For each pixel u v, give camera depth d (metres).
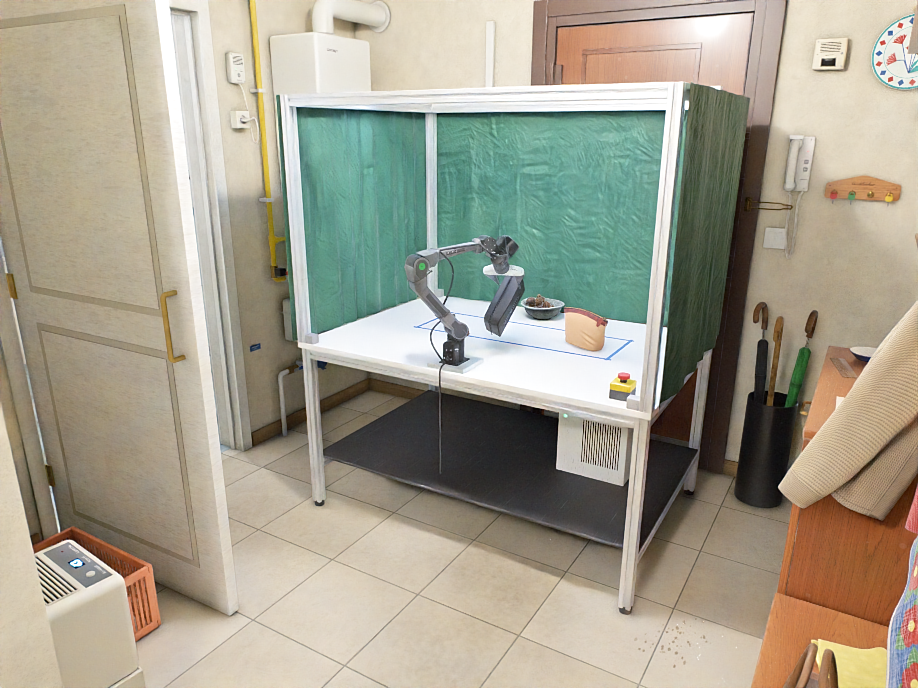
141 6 1.759
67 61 1.950
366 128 2.952
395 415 3.374
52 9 1.927
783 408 2.848
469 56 3.421
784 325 2.989
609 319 3.399
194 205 3.212
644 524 2.444
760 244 2.953
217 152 3.078
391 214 3.205
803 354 2.834
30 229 2.264
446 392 4.056
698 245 2.189
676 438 3.381
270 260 3.472
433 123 3.294
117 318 2.168
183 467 2.208
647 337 2.023
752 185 2.887
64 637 1.624
